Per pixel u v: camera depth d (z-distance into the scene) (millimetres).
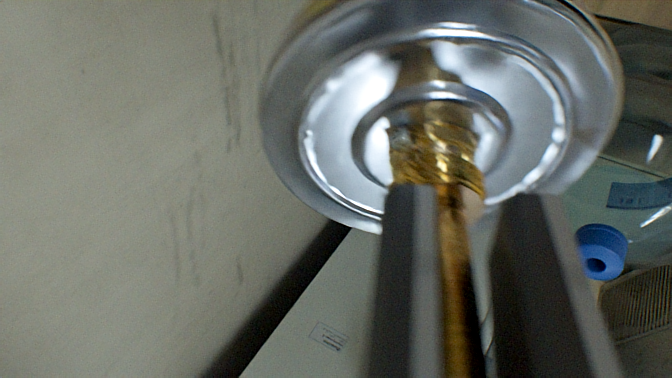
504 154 113
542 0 85
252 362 771
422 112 103
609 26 880
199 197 620
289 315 837
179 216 598
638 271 1216
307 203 133
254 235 791
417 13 88
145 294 595
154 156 521
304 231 974
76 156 434
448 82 99
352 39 93
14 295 430
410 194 83
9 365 453
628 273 1247
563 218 77
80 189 451
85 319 519
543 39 91
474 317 82
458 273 86
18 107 372
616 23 872
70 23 384
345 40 93
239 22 564
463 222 95
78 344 524
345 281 894
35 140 394
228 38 557
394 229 76
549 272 68
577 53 93
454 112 103
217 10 525
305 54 96
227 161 646
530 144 112
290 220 895
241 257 779
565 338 60
